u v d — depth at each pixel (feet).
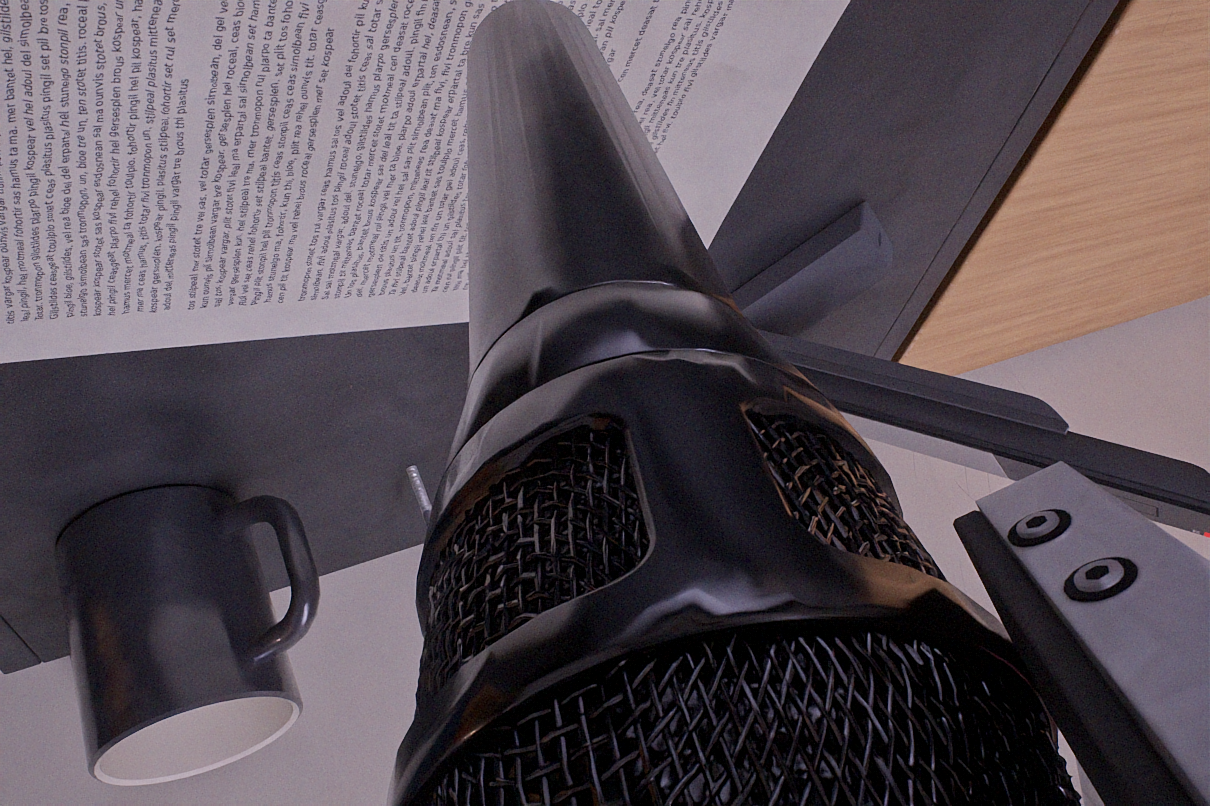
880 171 1.460
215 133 0.953
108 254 1.018
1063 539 0.196
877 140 1.394
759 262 1.528
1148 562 0.175
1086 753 0.184
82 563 1.315
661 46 1.089
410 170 1.089
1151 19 1.420
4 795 1.597
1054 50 1.389
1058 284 2.057
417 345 1.352
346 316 1.242
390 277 1.216
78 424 1.210
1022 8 1.286
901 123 1.385
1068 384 2.372
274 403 1.331
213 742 1.426
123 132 0.912
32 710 1.672
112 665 1.239
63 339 1.087
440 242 1.201
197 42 0.870
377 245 1.162
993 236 1.768
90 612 1.282
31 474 1.250
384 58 0.960
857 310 1.790
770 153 1.321
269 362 1.259
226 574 1.339
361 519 1.684
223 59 0.893
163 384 1.213
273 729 1.413
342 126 1.005
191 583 1.300
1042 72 1.420
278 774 1.675
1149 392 2.394
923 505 2.136
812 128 1.314
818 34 1.173
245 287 1.133
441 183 1.123
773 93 1.224
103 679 1.238
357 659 1.795
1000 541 0.213
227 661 1.260
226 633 1.283
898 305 1.840
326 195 1.070
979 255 1.807
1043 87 1.452
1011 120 1.489
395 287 1.235
